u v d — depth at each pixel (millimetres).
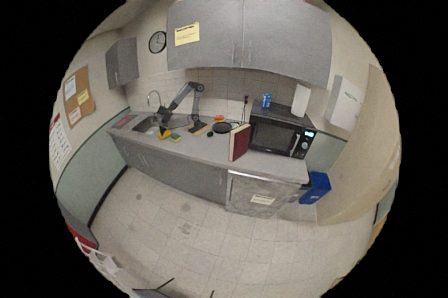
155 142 926
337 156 1058
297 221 1173
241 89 1006
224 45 542
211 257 898
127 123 1243
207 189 1147
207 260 865
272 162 783
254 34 449
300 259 742
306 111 930
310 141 667
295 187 725
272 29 392
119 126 1180
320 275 396
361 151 617
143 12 424
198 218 1274
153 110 1450
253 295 463
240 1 285
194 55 622
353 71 426
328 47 310
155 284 450
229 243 1042
